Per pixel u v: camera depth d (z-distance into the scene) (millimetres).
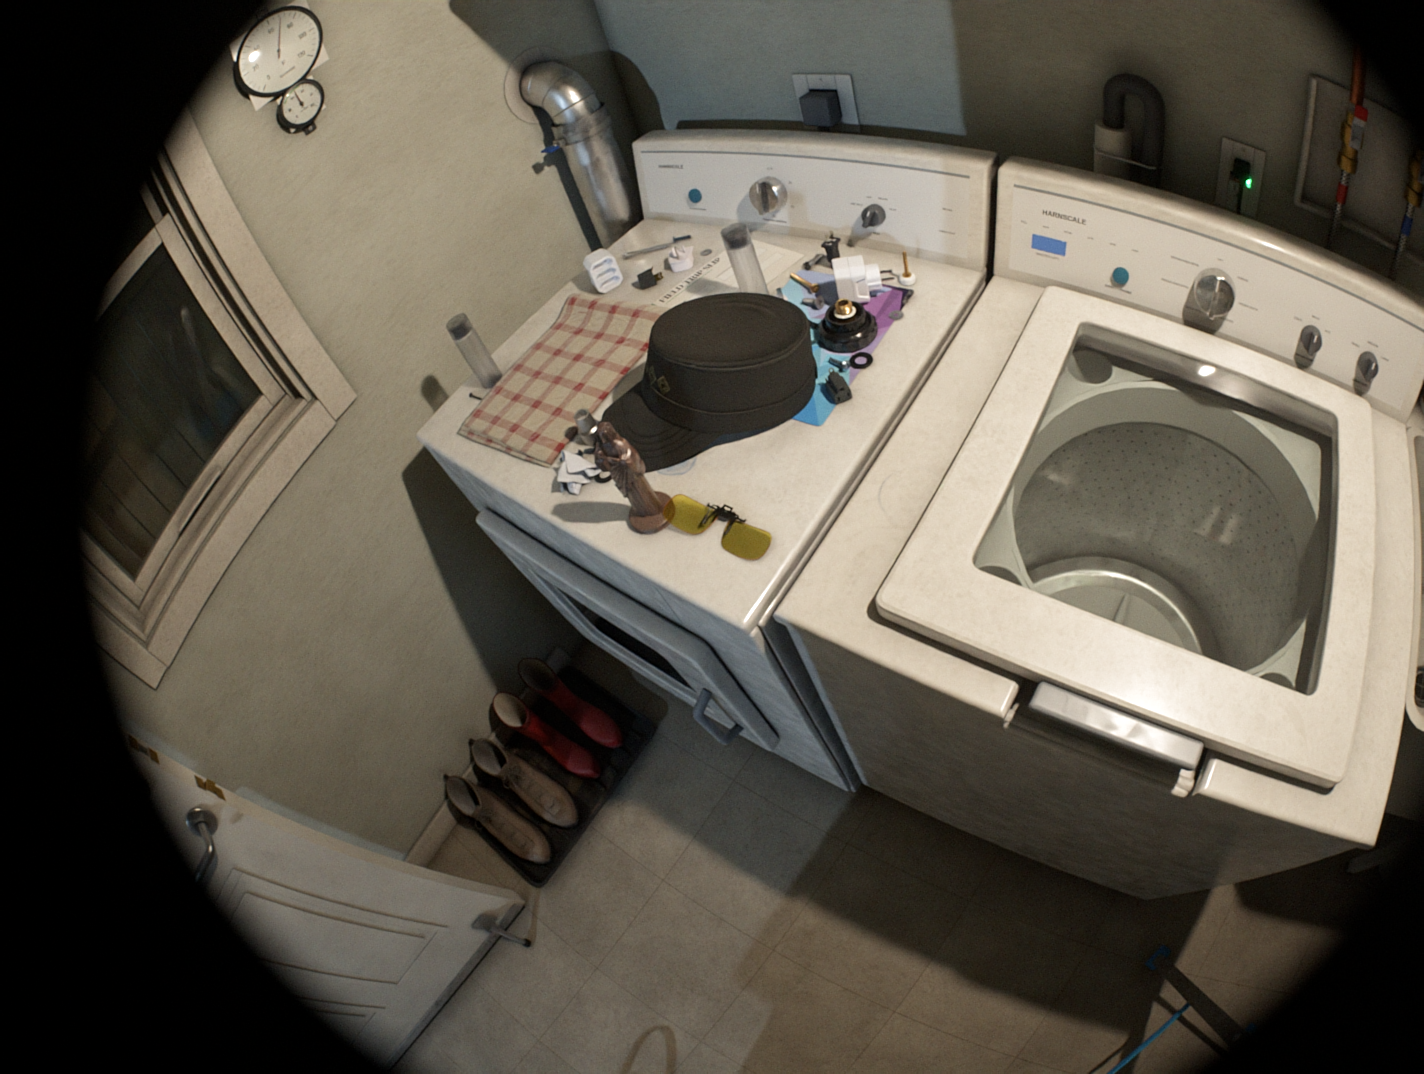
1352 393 610
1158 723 469
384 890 862
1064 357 737
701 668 793
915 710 661
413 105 829
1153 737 463
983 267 899
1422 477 667
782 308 772
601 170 1113
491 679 1455
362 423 990
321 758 1030
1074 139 823
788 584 684
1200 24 549
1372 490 524
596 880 1300
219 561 761
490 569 1369
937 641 584
